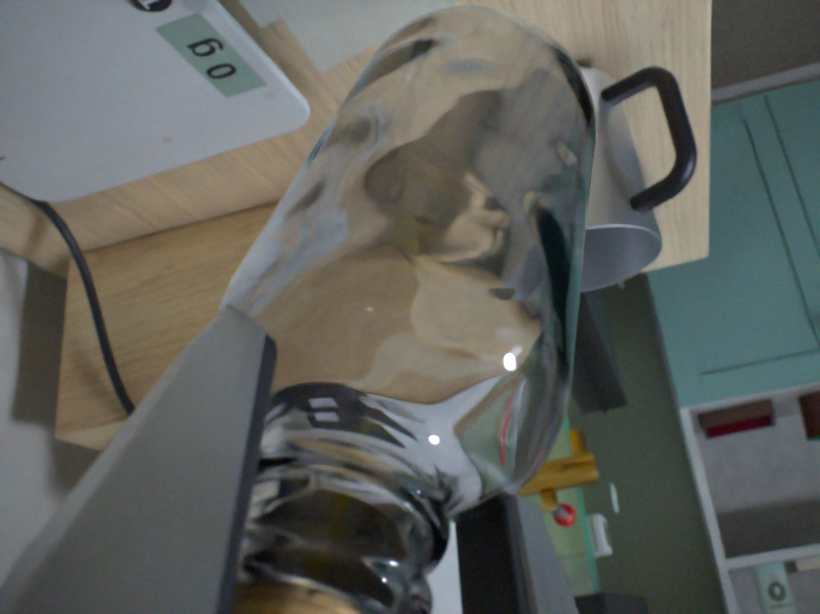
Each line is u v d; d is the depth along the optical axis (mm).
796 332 1637
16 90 407
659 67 445
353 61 451
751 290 1692
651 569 1831
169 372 71
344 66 453
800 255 1686
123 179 490
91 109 428
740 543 1780
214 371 68
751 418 1785
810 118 1805
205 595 52
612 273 507
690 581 1802
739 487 1823
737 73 1882
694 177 628
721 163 1817
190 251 574
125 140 456
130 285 576
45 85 407
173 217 574
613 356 1365
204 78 419
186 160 482
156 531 52
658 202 431
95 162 471
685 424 1634
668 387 1975
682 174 419
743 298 1690
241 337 74
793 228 1712
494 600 82
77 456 633
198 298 557
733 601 1494
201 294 558
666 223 696
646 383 1992
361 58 449
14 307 604
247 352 73
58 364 636
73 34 378
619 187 444
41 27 372
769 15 1709
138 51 394
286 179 550
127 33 382
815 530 1753
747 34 1757
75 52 389
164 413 60
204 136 463
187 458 59
